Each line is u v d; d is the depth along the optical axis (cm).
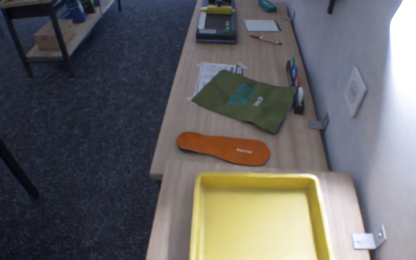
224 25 119.2
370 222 51.1
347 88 65.0
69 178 176.8
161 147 76.8
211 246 48.1
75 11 262.8
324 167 72.9
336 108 73.9
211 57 105.3
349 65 65.9
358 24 60.4
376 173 50.9
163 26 308.9
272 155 75.4
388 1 46.6
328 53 81.2
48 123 209.1
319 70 89.6
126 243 150.2
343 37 69.6
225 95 89.9
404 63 42.6
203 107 87.2
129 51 274.5
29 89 237.5
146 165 184.8
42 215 158.7
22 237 148.6
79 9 263.3
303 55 110.0
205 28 117.1
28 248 144.5
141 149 193.4
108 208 163.8
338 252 47.4
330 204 53.8
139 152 191.7
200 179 54.0
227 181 55.0
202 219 51.3
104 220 158.7
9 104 224.5
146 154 190.7
